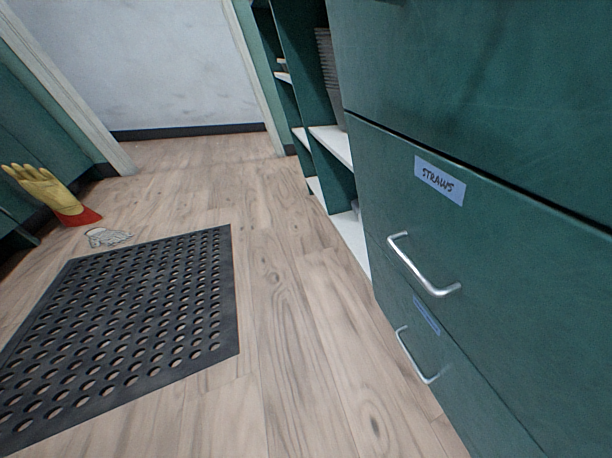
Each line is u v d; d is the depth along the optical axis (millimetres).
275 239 1146
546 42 114
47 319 753
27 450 514
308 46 736
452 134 192
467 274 244
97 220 1205
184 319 772
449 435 564
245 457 519
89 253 1016
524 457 275
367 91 294
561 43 110
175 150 2134
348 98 356
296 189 1595
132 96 2147
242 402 601
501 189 169
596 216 122
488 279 217
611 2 92
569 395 181
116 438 535
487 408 315
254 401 604
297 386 635
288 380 646
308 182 1406
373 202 425
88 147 1503
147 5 1926
